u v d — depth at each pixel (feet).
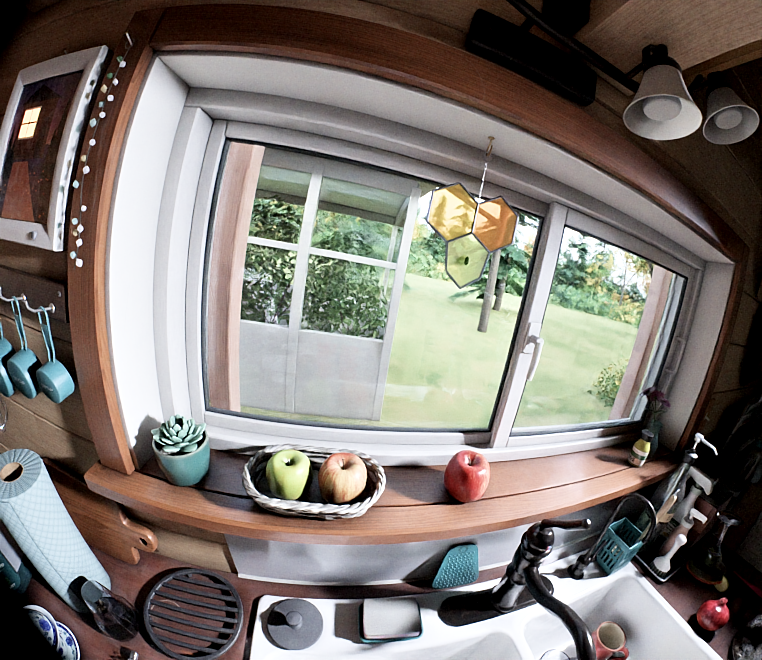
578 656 0.470
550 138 1.015
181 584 0.734
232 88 0.846
